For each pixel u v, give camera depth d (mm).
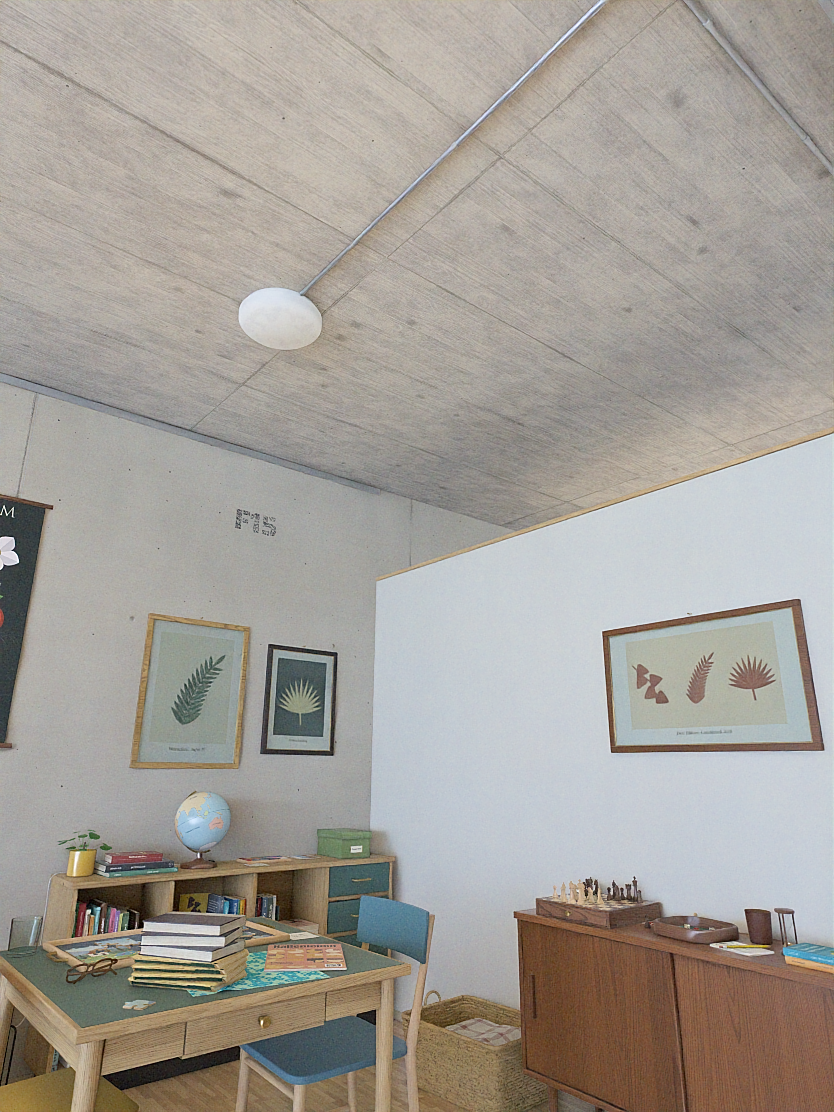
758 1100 2085
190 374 3513
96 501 3675
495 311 3008
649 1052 2328
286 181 2367
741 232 2573
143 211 2504
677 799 2808
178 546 3895
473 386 3588
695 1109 2211
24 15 1878
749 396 3662
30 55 1979
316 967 1876
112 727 3482
